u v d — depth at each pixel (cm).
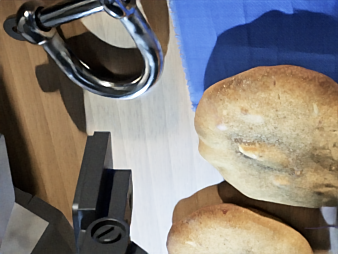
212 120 33.9
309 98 31.4
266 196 36.6
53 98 38.9
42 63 37.5
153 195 41.3
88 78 35.8
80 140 40.3
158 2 32.7
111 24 34.4
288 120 32.3
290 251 38.5
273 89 31.7
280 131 32.9
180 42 33.5
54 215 42.3
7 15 36.2
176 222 41.3
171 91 35.8
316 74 31.1
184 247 41.2
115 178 22.6
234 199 39.3
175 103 36.2
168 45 34.1
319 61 31.7
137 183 41.1
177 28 33.1
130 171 22.9
